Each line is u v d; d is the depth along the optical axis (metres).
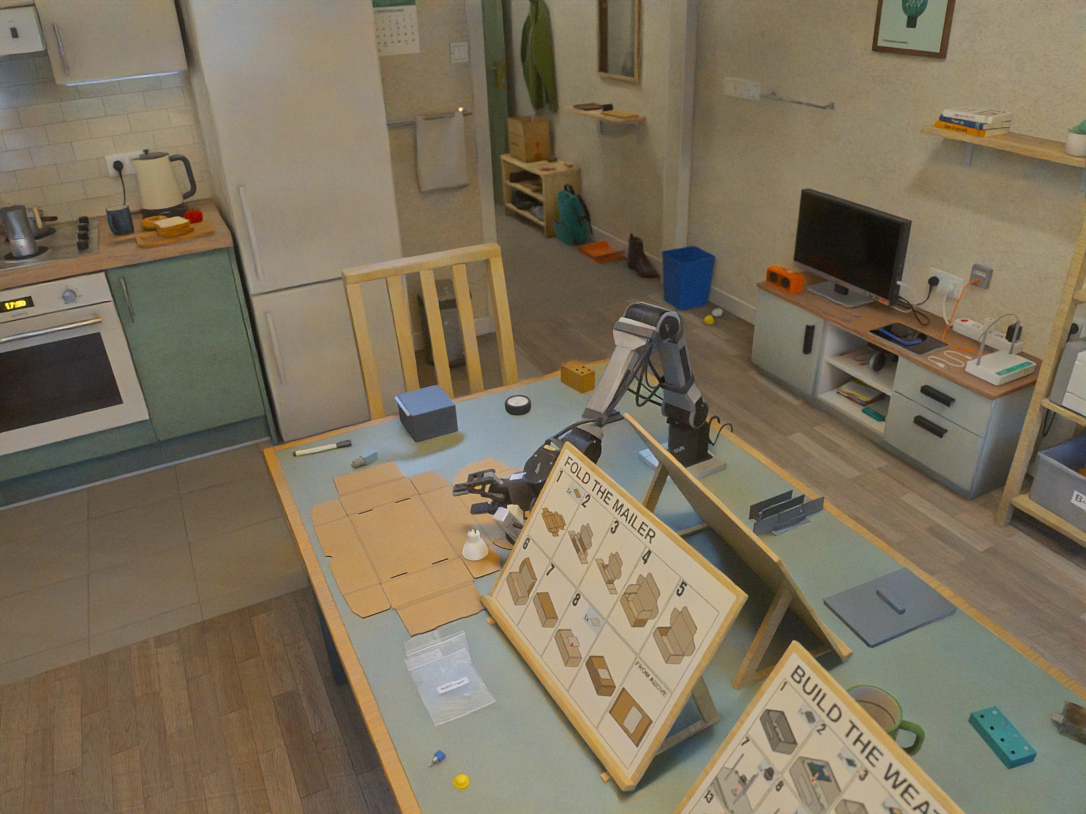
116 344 2.819
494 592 1.394
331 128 2.804
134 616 2.462
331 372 3.212
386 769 1.129
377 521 1.631
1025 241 2.743
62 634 2.398
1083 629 2.267
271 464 1.835
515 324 4.313
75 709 2.146
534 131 5.568
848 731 0.852
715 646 1.026
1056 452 2.582
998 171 2.766
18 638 2.386
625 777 1.078
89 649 2.345
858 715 0.848
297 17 2.598
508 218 6.041
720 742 1.149
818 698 0.891
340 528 1.615
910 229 2.959
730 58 3.849
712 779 0.975
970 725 1.151
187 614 2.465
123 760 2.001
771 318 3.489
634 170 4.866
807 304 3.274
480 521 1.620
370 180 2.948
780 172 3.752
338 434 1.941
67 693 2.196
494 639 1.343
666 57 4.294
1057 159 2.383
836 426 3.297
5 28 2.384
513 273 4.999
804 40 3.403
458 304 2.201
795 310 3.338
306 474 1.794
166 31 2.715
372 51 2.752
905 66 2.991
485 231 3.959
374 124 2.866
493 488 1.472
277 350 3.006
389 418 2.000
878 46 3.051
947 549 2.603
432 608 1.408
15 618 2.463
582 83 5.142
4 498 2.966
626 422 1.943
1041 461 2.544
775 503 1.608
